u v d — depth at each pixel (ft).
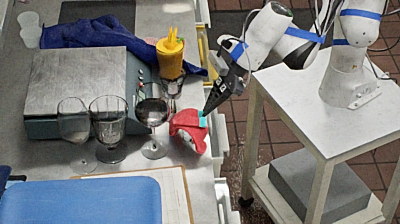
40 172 5.587
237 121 10.280
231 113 10.415
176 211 5.281
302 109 6.870
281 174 8.098
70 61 6.150
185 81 6.507
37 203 3.703
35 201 3.714
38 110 5.644
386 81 7.230
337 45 6.497
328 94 6.886
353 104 6.901
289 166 8.199
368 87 6.925
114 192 3.771
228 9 12.589
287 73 7.307
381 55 11.592
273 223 8.816
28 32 7.074
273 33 5.236
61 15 7.299
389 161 9.695
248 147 8.095
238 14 12.407
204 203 5.365
